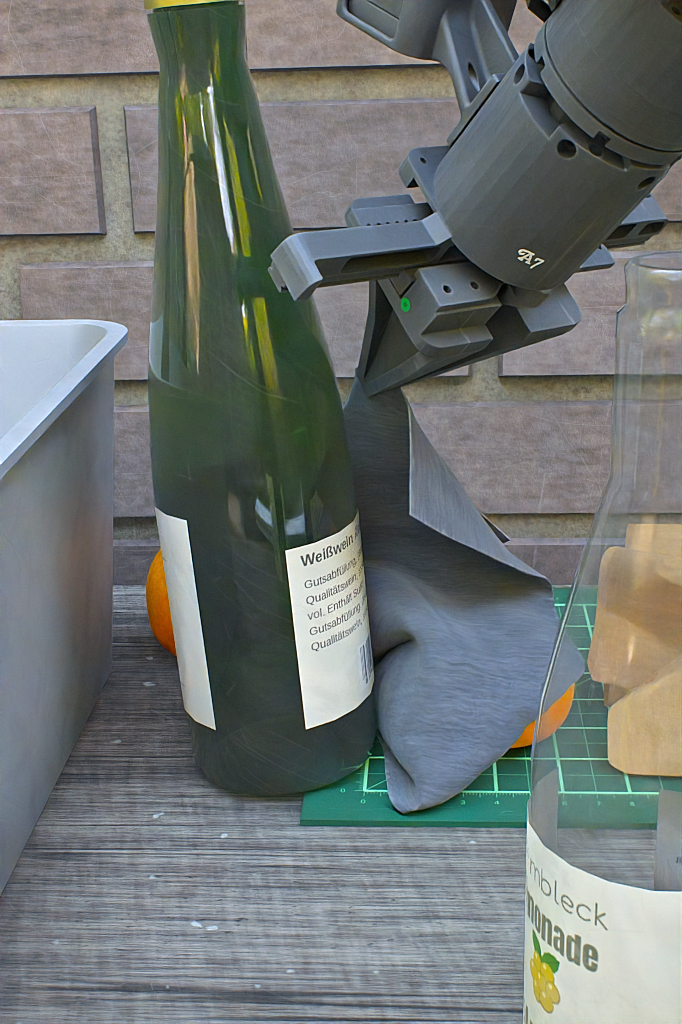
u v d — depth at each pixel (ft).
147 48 2.234
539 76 1.324
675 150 1.304
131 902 1.563
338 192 2.293
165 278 1.580
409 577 1.886
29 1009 1.399
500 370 2.381
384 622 1.794
